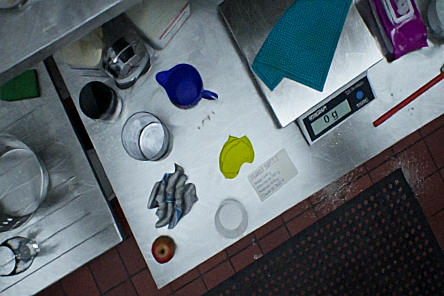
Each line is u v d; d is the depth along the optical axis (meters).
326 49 1.112
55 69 1.597
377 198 2.069
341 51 1.114
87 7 0.670
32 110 1.170
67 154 1.168
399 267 2.057
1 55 0.668
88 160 1.174
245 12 1.118
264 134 1.169
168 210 1.127
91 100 1.049
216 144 1.168
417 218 2.065
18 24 0.669
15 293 1.154
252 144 1.168
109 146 1.168
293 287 2.059
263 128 1.169
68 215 1.162
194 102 1.079
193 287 2.059
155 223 1.160
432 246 2.060
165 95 1.173
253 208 1.161
